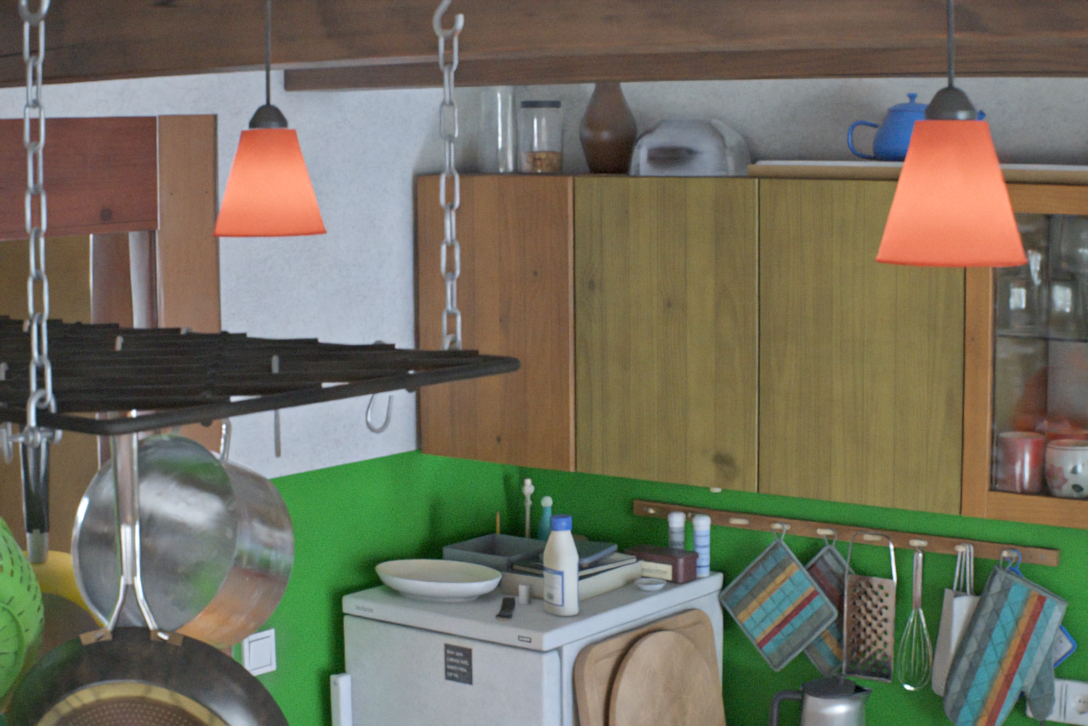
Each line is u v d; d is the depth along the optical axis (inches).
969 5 69.02
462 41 83.44
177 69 94.66
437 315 151.28
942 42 72.84
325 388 57.33
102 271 135.54
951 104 62.64
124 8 96.56
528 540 154.50
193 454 76.49
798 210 131.39
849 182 128.78
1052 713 136.38
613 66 122.18
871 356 129.13
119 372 61.54
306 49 89.06
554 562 138.51
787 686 151.19
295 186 84.79
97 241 135.59
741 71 116.57
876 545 145.21
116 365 64.10
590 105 149.53
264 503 74.19
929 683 143.49
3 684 71.99
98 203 126.71
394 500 152.78
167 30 94.72
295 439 143.44
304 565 145.02
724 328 135.90
